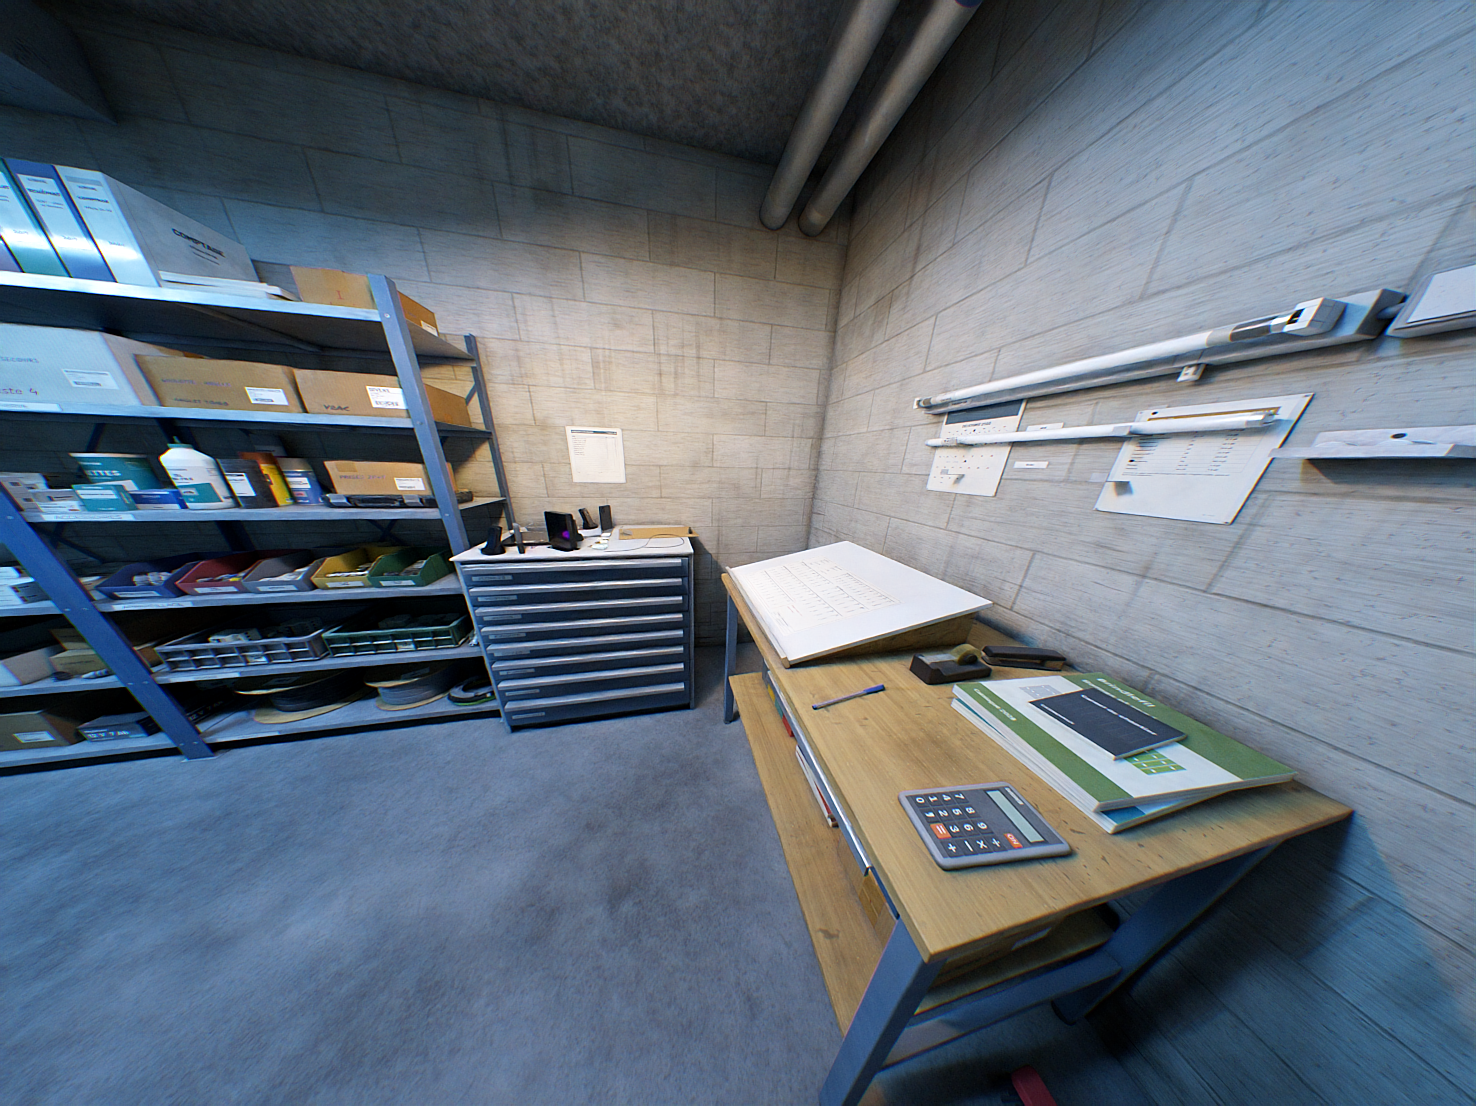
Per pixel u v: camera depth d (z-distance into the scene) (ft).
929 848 1.129
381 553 4.303
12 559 4.018
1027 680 1.906
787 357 4.971
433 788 3.695
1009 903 1.009
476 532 4.989
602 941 2.555
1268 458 1.478
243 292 2.776
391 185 3.523
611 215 3.972
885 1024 1.247
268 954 2.444
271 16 2.827
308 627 4.292
